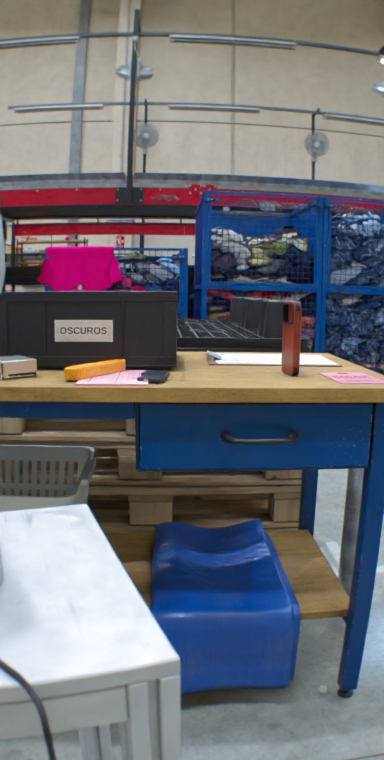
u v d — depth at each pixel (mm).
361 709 1135
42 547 537
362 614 1143
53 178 5678
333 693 1203
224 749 1022
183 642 1125
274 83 10639
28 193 5696
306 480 1612
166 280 4642
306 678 1269
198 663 1132
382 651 1365
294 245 5014
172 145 10705
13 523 590
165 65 10420
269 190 5883
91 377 1081
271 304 1785
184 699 1192
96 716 353
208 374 1167
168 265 4695
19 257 10651
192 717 1127
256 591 1241
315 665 1323
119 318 1188
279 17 10397
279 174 10952
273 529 1853
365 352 4915
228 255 4699
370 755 976
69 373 1035
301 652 1383
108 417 1036
